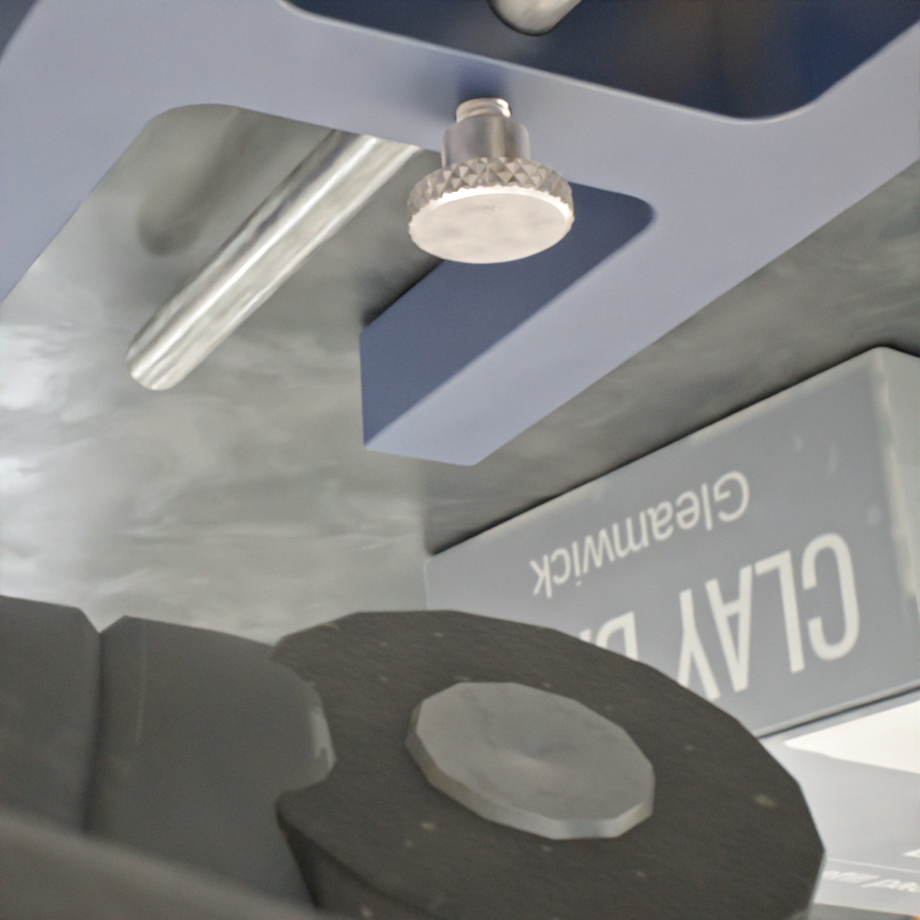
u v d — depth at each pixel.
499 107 0.205
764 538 0.306
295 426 0.318
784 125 0.211
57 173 0.215
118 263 0.270
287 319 0.285
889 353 0.296
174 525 0.353
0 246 0.229
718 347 0.297
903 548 0.285
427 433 0.278
